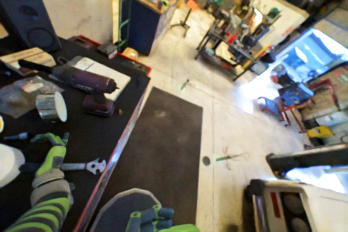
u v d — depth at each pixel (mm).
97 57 755
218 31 3113
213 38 4766
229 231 1568
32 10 470
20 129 435
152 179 1474
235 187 1956
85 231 1029
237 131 2728
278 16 4139
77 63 656
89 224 1061
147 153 1603
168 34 3611
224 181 1920
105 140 545
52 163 348
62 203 275
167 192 1475
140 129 1726
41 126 467
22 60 343
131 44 2421
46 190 306
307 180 3036
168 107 2165
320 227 912
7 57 483
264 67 5132
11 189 358
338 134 4281
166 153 1720
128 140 1580
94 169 472
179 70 2909
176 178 1607
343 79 4709
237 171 2143
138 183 1388
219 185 1845
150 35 2217
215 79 3498
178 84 2624
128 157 1477
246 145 2623
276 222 1151
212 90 3122
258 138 2971
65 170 437
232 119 2874
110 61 785
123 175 1362
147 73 1096
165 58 2901
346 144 1871
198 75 3185
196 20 5631
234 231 1596
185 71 3004
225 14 3991
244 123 3022
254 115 3470
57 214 232
